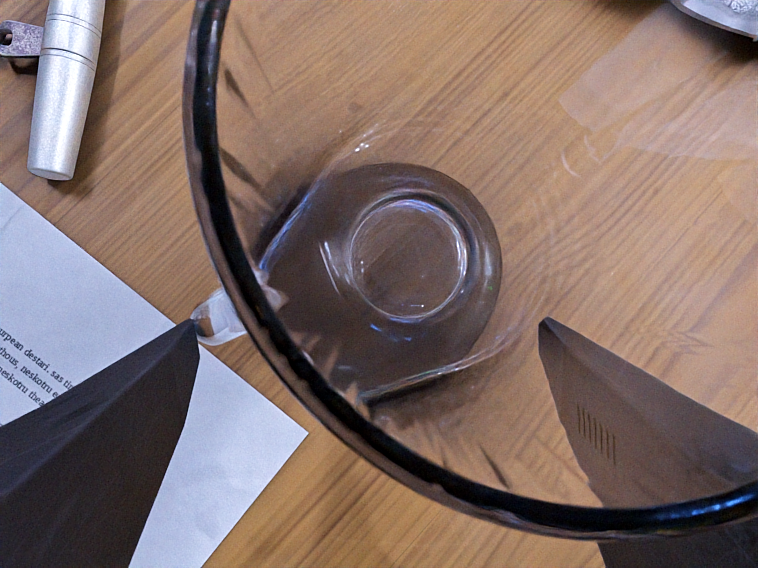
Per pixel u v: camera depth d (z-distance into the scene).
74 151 0.188
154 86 0.200
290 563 0.193
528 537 0.200
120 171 0.198
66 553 0.084
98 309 0.193
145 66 0.201
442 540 0.198
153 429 0.106
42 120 0.182
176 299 0.196
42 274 0.193
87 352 0.192
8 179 0.195
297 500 0.195
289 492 0.195
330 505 0.195
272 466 0.194
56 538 0.081
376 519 0.196
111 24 0.201
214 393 0.194
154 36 0.202
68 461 0.082
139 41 0.201
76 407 0.090
